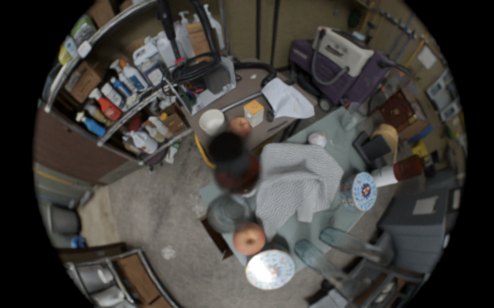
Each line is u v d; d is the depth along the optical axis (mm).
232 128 84
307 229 296
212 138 82
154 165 1212
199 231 983
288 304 658
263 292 744
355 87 875
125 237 889
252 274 211
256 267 218
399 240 516
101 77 342
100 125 483
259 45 1018
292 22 924
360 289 458
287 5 697
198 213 1042
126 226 944
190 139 1305
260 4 591
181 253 894
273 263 220
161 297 518
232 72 529
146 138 875
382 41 889
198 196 1097
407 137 879
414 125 599
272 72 606
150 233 946
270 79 579
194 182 1144
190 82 524
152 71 505
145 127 912
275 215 312
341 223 291
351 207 275
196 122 555
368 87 742
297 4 692
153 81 558
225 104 585
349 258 791
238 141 81
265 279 205
